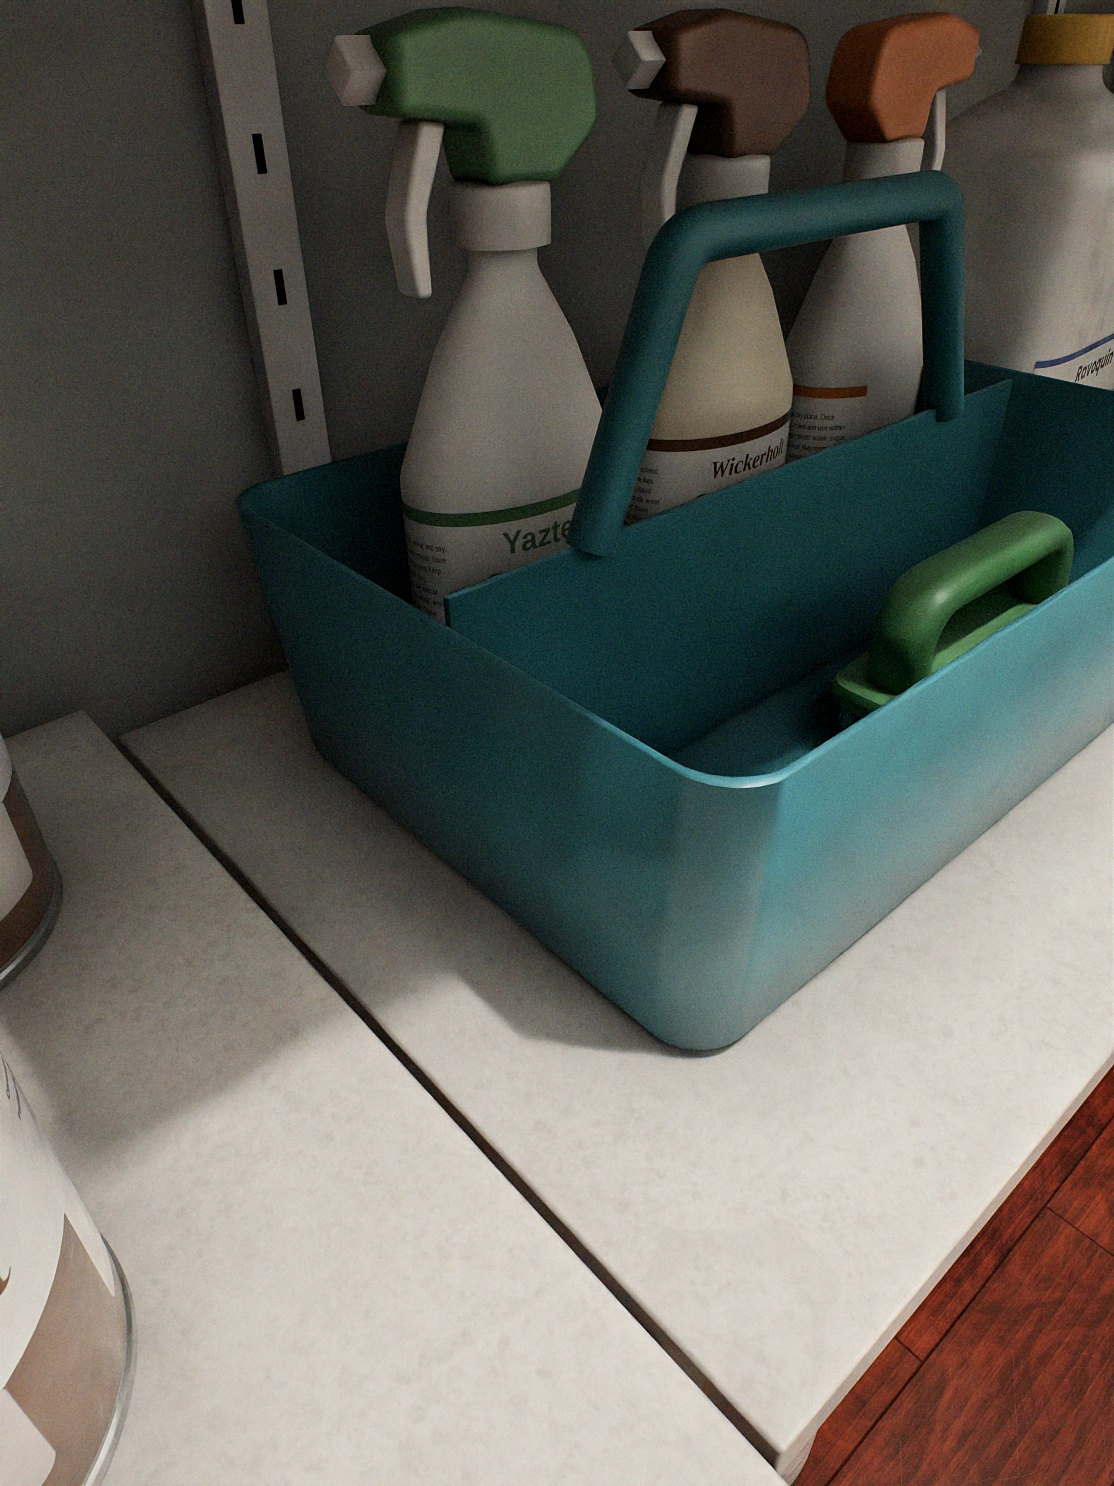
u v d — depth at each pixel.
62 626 0.437
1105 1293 0.634
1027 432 0.510
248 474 0.464
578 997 0.333
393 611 0.312
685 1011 0.294
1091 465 0.492
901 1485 0.551
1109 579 0.329
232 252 0.416
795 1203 0.272
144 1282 0.238
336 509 0.418
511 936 0.356
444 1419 0.213
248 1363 0.223
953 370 0.441
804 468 0.408
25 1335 0.176
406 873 0.383
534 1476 0.204
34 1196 0.183
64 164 0.363
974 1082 0.303
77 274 0.381
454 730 0.319
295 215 0.415
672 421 0.412
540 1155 0.286
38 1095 0.281
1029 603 0.469
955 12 0.650
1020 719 0.341
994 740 0.333
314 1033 0.298
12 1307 0.172
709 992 0.286
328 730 0.413
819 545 0.442
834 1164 0.282
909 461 0.462
